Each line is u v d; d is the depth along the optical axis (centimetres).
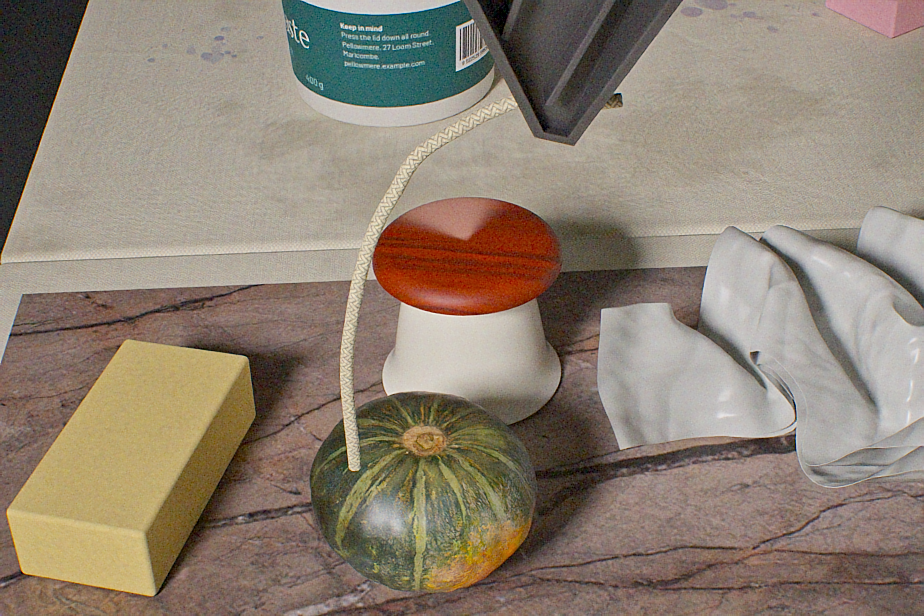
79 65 86.7
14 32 281.7
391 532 50.6
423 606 54.4
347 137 79.9
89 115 82.3
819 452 58.4
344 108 80.2
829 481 57.2
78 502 54.4
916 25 87.3
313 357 65.4
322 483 52.1
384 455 51.6
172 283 70.3
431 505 50.6
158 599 54.9
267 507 58.4
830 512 57.5
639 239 72.1
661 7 36.7
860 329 61.5
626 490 58.6
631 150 78.2
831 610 53.8
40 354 66.0
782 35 87.4
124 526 53.4
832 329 62.9
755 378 62.7
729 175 76.2
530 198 75.0
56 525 53.9
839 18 88.9
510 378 61.2
